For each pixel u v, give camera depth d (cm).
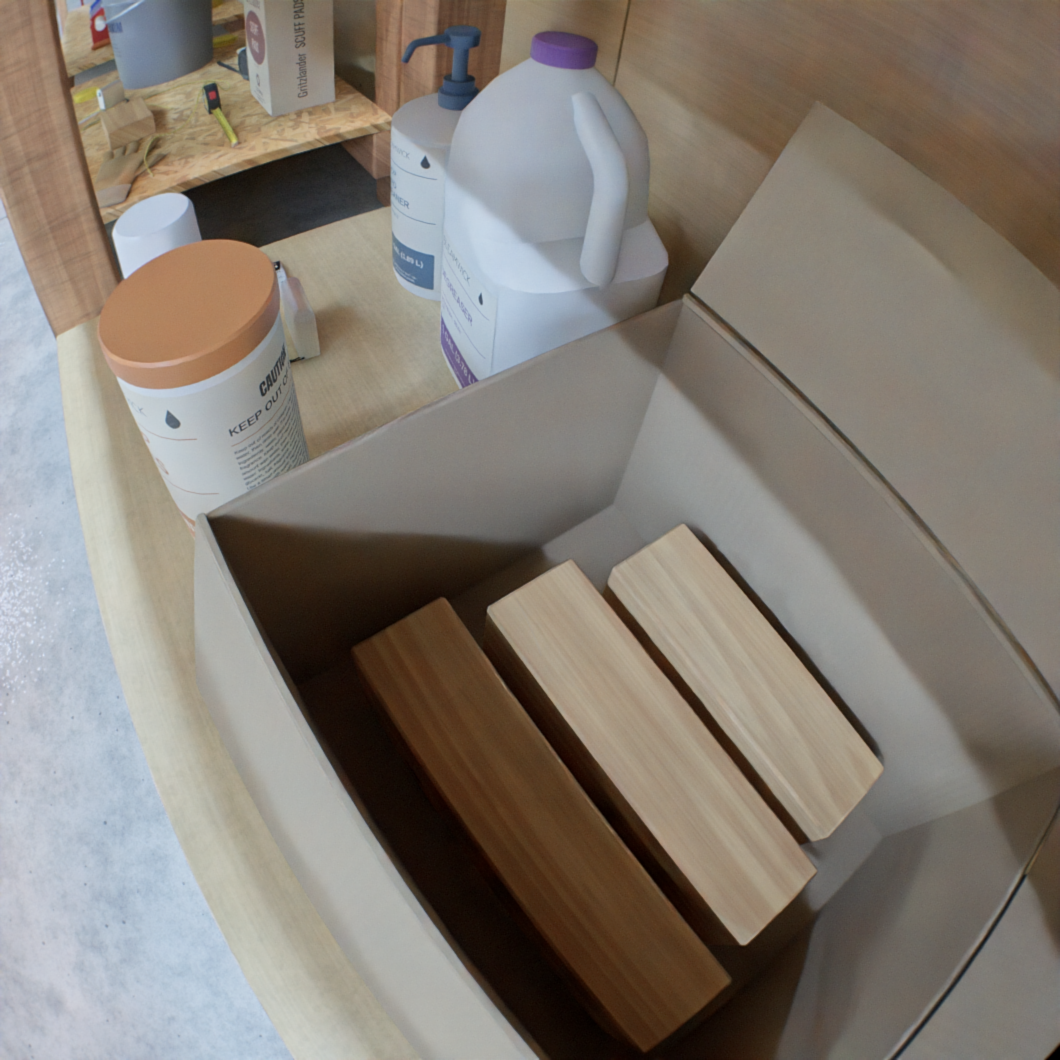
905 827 36.3
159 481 49.6
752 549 40.2
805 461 33.3
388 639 34.8
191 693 40.8
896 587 30.9
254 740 26.4
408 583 40.8
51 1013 39.7
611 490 49.8
